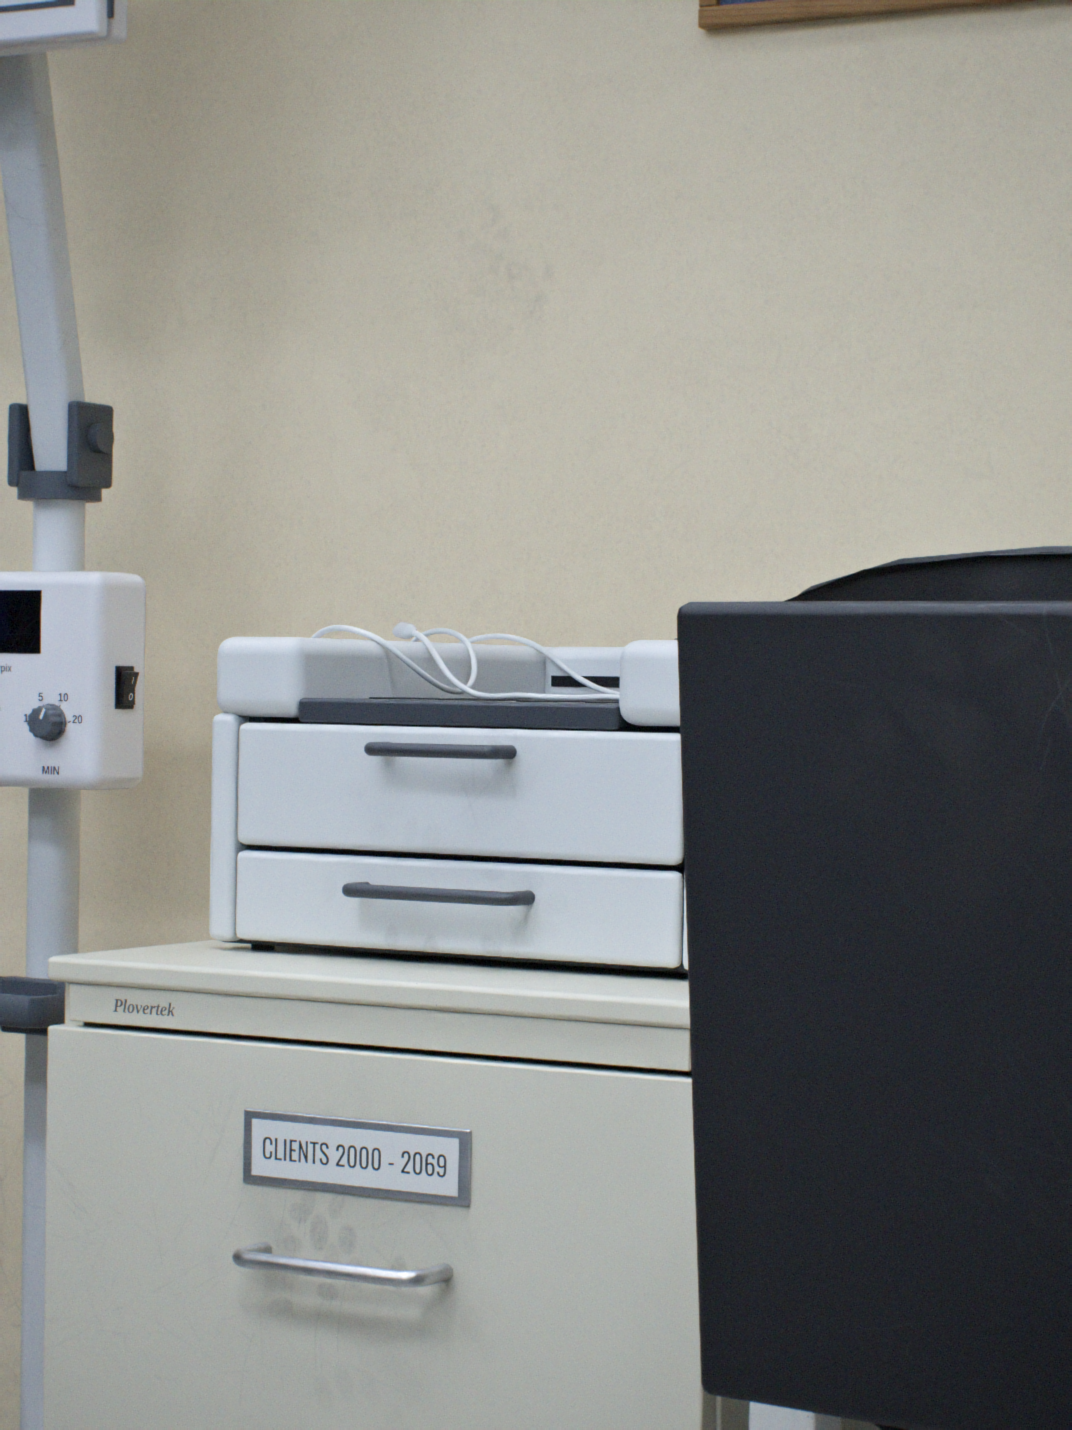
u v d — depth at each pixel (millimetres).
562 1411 1885
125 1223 2038
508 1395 1902
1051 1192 1057
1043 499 2411
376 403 2697
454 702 2048
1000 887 1059
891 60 2471
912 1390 1096
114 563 2829
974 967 1068
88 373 2843
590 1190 1876
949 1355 1086
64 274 2612
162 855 2804
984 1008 1067
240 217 2765
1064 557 1054
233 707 2131
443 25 2666
